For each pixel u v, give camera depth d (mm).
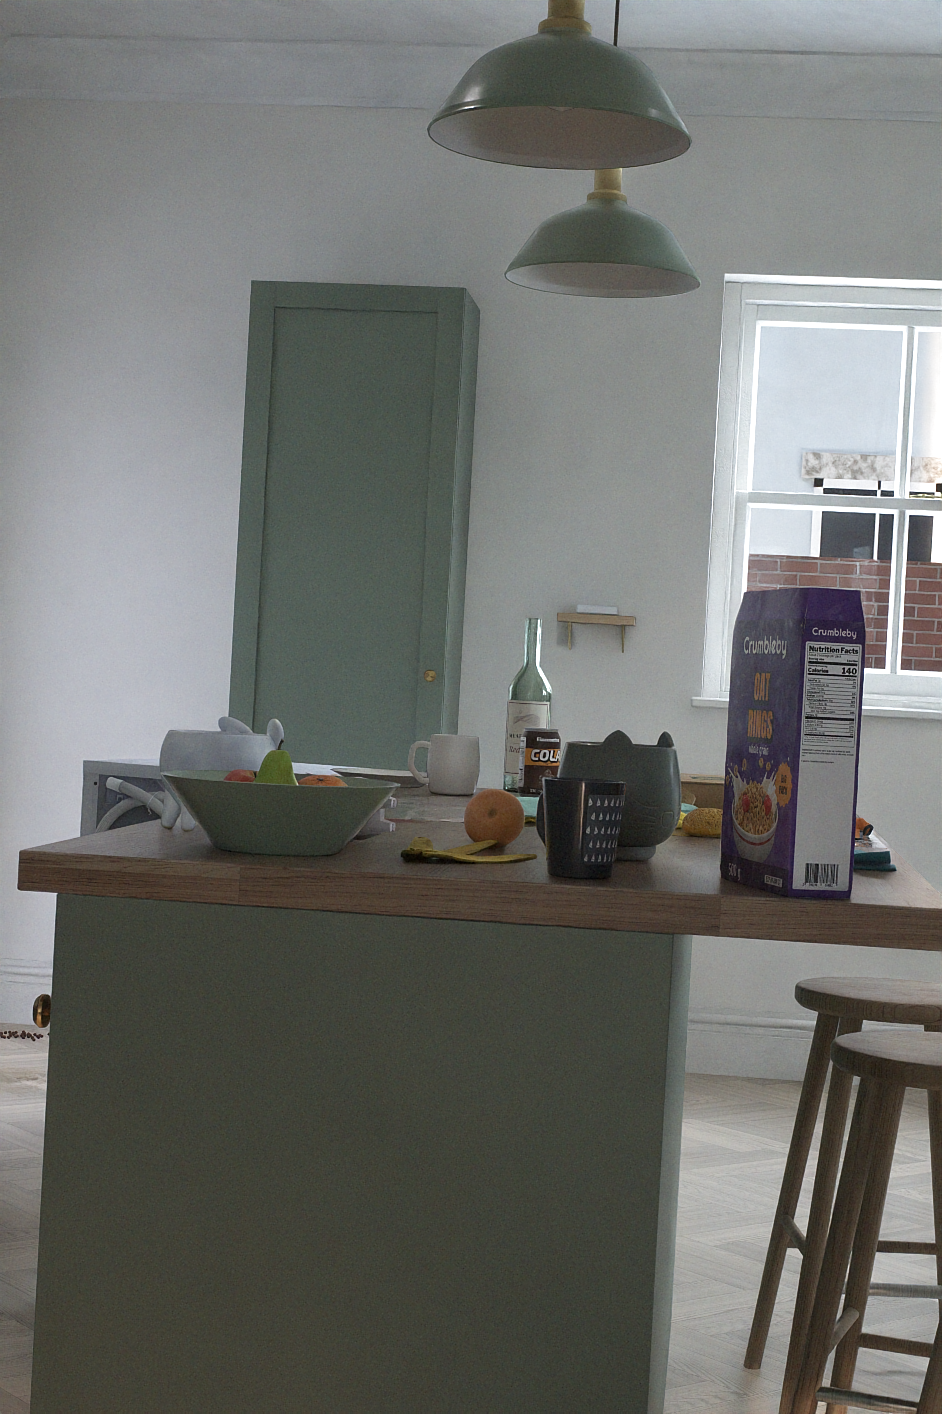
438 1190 2171
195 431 6732
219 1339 2197
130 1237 2206
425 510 6273
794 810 2142
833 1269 2902
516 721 3864
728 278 6628
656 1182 2148
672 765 2480
